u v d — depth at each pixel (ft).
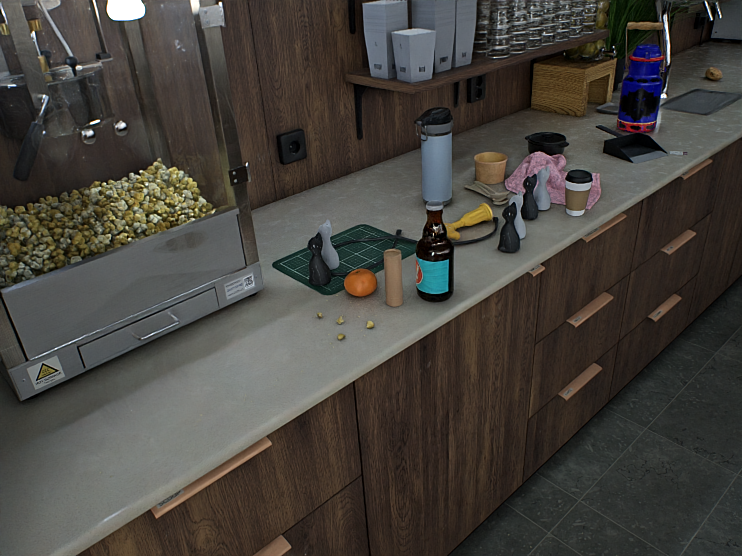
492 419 5.123
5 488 2.941
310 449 3.627
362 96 6.189
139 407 3.394
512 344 4.925
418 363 4.101
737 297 9.407
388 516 4.492
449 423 4.652
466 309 4.152
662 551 5.778
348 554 4.292
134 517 2.811
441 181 5.374
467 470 5.119
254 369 3.629
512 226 4.617
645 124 6.937
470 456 5.072
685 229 6.818
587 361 6.133
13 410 3.437
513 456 5.666
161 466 3.003
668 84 8.172
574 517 6.161
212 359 3.740
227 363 3.696
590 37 6.969
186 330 4.035
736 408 7.349
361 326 3.953
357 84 6.045
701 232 7.232
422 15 5.515
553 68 7.702
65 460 3.078
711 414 7.288
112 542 2.863
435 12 5.410
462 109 7.311
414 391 4.180
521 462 5.839
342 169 6.330
